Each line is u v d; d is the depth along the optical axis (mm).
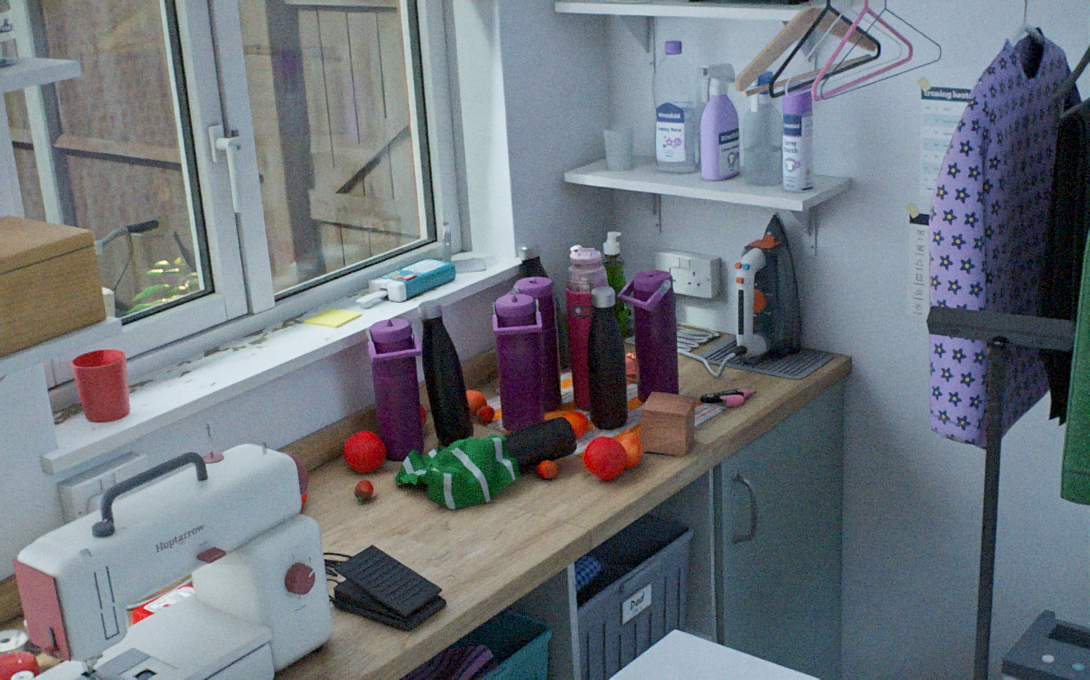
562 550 2283
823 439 2973
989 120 2114
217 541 1880
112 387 2282
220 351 2583
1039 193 2337
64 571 1711
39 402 2174
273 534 1943
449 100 2975
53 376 2365
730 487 2702
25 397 2153
